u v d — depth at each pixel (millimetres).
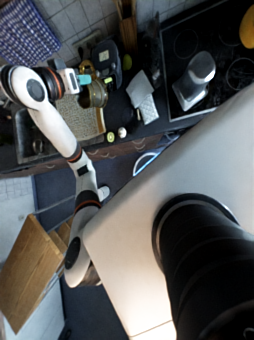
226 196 97
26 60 646
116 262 127
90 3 511
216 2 566
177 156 107
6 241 1646
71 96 799
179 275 58
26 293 954
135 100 655
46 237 887
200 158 101
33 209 2080
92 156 1176
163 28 631
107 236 129
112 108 727
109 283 131
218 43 568
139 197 117
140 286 121
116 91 715
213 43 573
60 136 300
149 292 118
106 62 582
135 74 681
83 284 191
